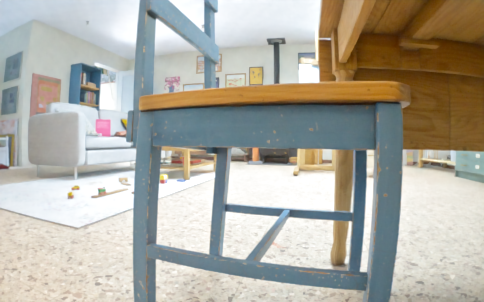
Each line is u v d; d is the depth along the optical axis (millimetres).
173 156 6200
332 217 694
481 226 995
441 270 663
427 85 759
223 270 400
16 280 551
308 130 351
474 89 716
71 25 4026
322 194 1989
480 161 2348
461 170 2767
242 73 5721
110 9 3677
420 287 591
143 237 451
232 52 5774
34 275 602
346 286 340
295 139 357
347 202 767
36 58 3710
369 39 747
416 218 1242
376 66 748
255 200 1783
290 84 339
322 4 602
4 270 583
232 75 5780
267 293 635
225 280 703
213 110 394
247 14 4133
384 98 297
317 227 1183
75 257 766
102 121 3123
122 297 578
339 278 343
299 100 338
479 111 716
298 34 4906
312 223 1248
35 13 3311
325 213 700
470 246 797
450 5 422
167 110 420
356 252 673
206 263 409
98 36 4699
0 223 966
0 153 3337
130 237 1004
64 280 612
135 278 463
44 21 3659
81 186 2084
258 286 672
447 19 485
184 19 593
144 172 443
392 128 305
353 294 606
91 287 602
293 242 1001
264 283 688
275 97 347
